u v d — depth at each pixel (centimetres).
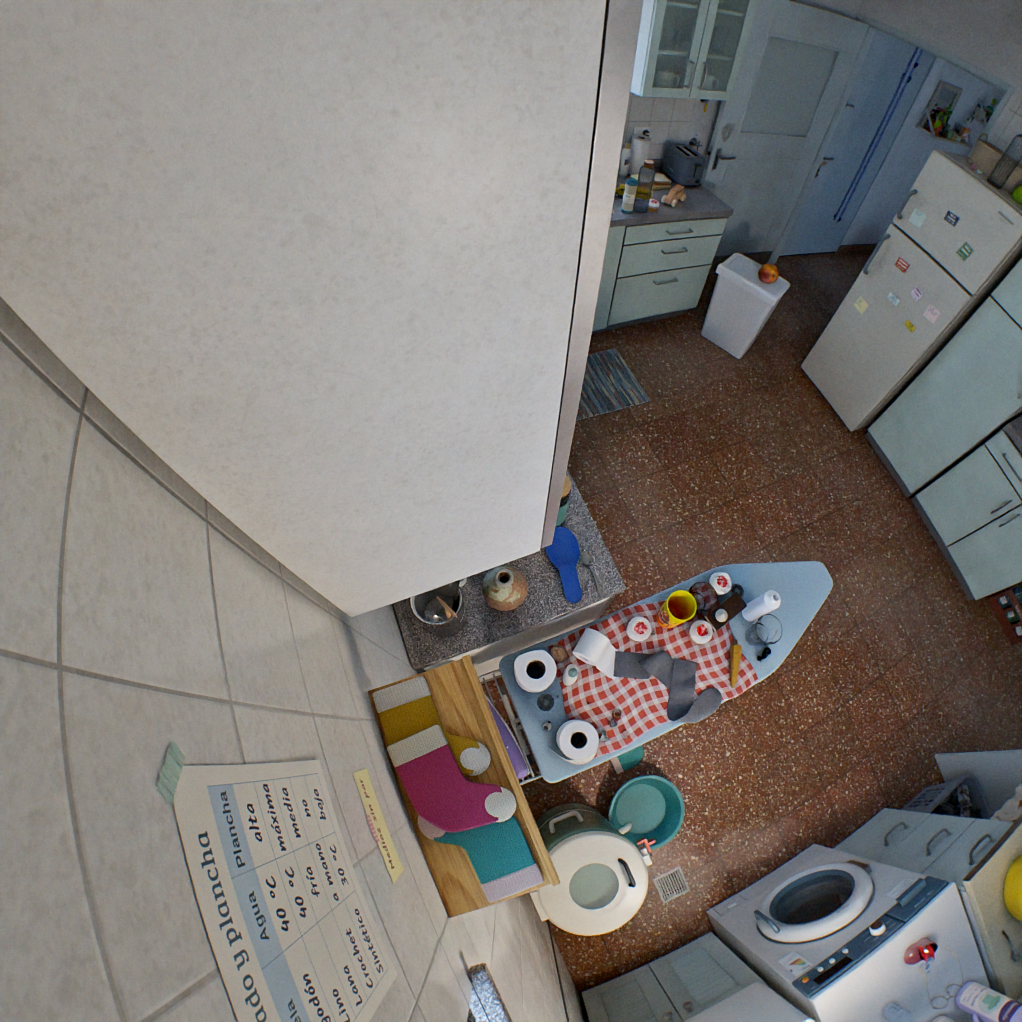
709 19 134.3
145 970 10.8
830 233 328.5
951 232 141.4
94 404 21.7
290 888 23.5
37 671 13.0
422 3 11.5
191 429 25.6
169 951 12.4
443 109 15.7
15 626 12.6
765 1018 78.9
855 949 85.1
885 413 228.7
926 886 90.9
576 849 117.4
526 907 121.2
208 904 16.2
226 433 27.3
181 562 28.0
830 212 304.7
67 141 10.1
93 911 10.4
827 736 182.2
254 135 13.7
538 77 15.5
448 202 20.0
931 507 216.2
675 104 199.8
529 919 115.2
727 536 227.6
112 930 10.6
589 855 116.2
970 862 89.9
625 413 260.4
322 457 33.5
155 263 16.2
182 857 16.5
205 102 11.7
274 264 19.3
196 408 24.4
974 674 188.0
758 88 187.2
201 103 11.7
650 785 177.7
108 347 18.3
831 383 253.7
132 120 10.9
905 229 163.0
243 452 29.5
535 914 133.2
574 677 110.3
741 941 118.8
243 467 30.7
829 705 188.5
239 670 30.9
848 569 218.3
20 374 15.5
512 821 55.5
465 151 17.9
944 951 75.3
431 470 40.8
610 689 116.8
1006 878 79.1
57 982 7.5
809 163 241.4
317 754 38.3
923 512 228.6
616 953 146.0
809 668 197.0
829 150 245.6
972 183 121.2
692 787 176.8
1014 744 167.9
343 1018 19.7
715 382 272.0
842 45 162.0
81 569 17.7
